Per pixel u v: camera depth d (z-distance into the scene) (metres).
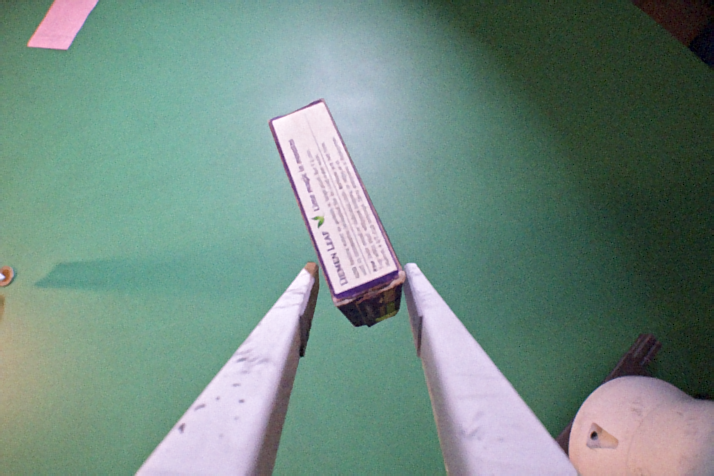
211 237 0.457
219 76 0.521
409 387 0.409
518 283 0.438
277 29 0.542
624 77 0.516
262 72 0.521
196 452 0.064
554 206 0.463
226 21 0.548
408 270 0.155
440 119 0.498
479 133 0.492
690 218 0.457
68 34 0.549
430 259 0.447
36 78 0.530
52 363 0.417
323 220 0.146
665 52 0.530
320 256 0.140
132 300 0.438
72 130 0.502
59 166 0.487
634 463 0.287
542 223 0.458
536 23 0.542
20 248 0.456
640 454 0.283
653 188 0.469
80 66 0.533
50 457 0.387
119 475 0.384
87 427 0.398
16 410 0.401
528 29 0.539
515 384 0.408
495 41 0.532
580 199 0.466
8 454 0.386
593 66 0.521
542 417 0.398
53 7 0.569
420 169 0.479
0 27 0.567
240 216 0.464
